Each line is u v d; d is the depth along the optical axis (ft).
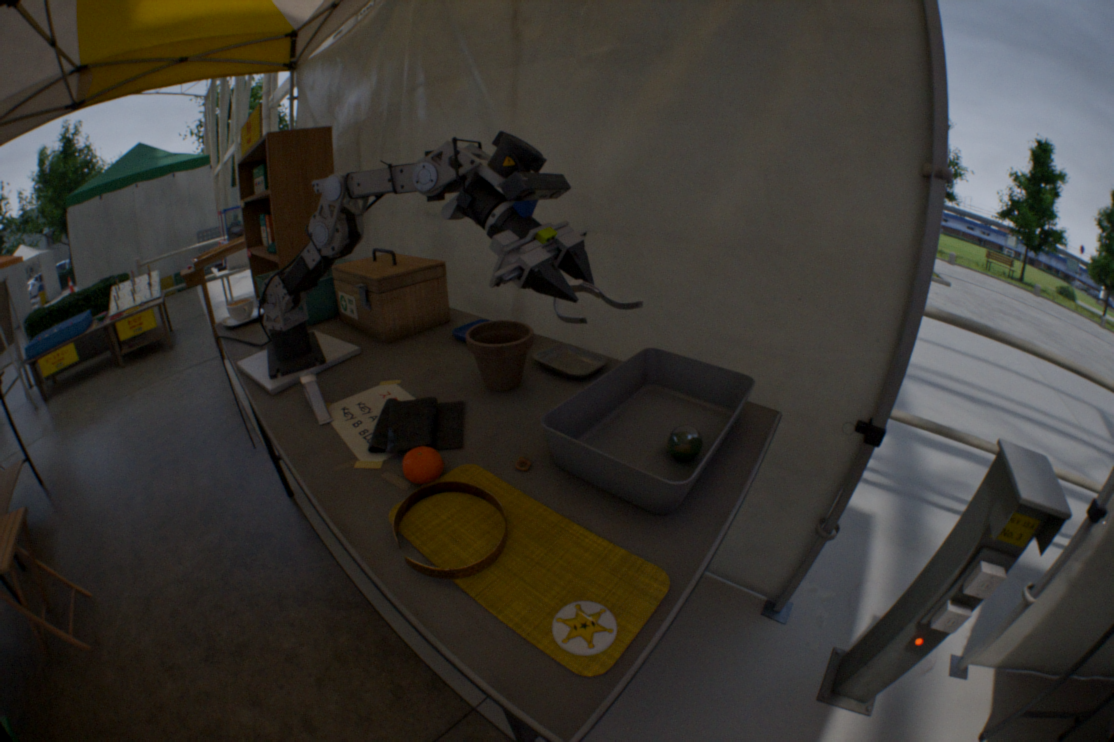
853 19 1.395
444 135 3.875
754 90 2.107
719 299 2.757
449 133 3.837
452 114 3.727
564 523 1.397
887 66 1.396
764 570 3.094
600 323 3.463
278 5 4.449
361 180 1.769
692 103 2.310
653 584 1.143
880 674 1.744
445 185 1.720
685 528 1.364
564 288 1.658
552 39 2.730
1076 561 0.962
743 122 2.255
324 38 4.812
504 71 3.117
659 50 2.340
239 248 7.519
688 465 1.673
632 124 2.656
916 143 1.495
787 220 2.272
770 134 2.113
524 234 1.674
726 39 1.943
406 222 4.820
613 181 2.913
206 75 4.466
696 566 1.203
